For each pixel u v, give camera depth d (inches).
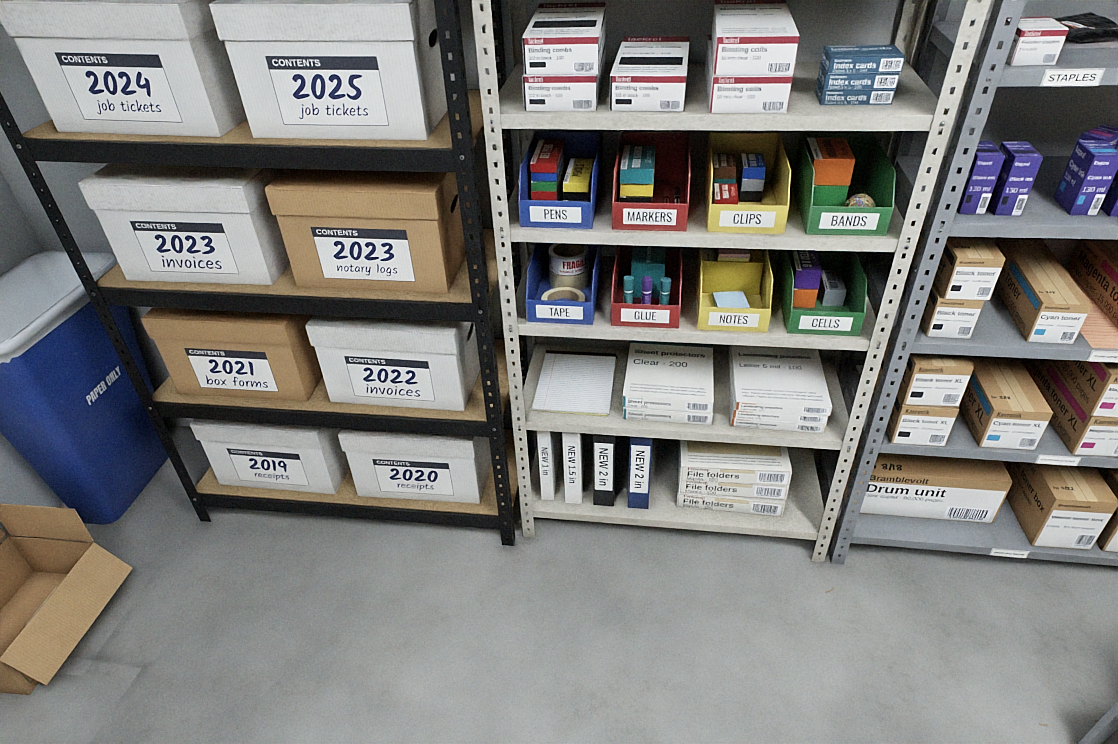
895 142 72.21
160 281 75.20
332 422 81.73
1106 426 70.77
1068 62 53.80
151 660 80.19
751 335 69.48
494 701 74.90
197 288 73.84
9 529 85.83
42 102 81.84
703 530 86.69
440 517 89.21
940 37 61.99
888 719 72.22
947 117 55.42
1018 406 71.75
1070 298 64.91
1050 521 79.59
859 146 68.52
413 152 61.13
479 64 57.51
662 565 87.35
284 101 61.91
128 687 77.85
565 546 90.09
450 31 54.82
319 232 69.26
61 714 75.91
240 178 68.95
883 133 70.97
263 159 63.37
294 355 79.37
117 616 84.78
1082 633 78.91
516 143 77.24
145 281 75.30
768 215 62.65
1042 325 65.86
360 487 90.52
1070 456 73.11
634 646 79.15
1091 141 59.90
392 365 78.02
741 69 56.11
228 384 82.94
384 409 81.27
